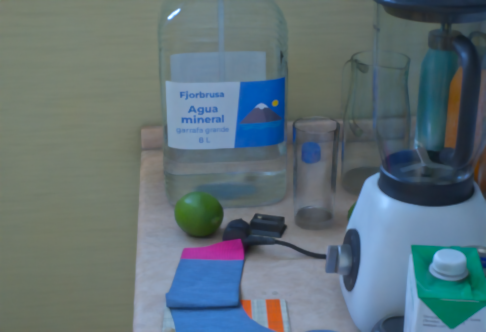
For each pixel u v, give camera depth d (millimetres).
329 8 1434
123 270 1596
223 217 1242
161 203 1287
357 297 959
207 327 975
